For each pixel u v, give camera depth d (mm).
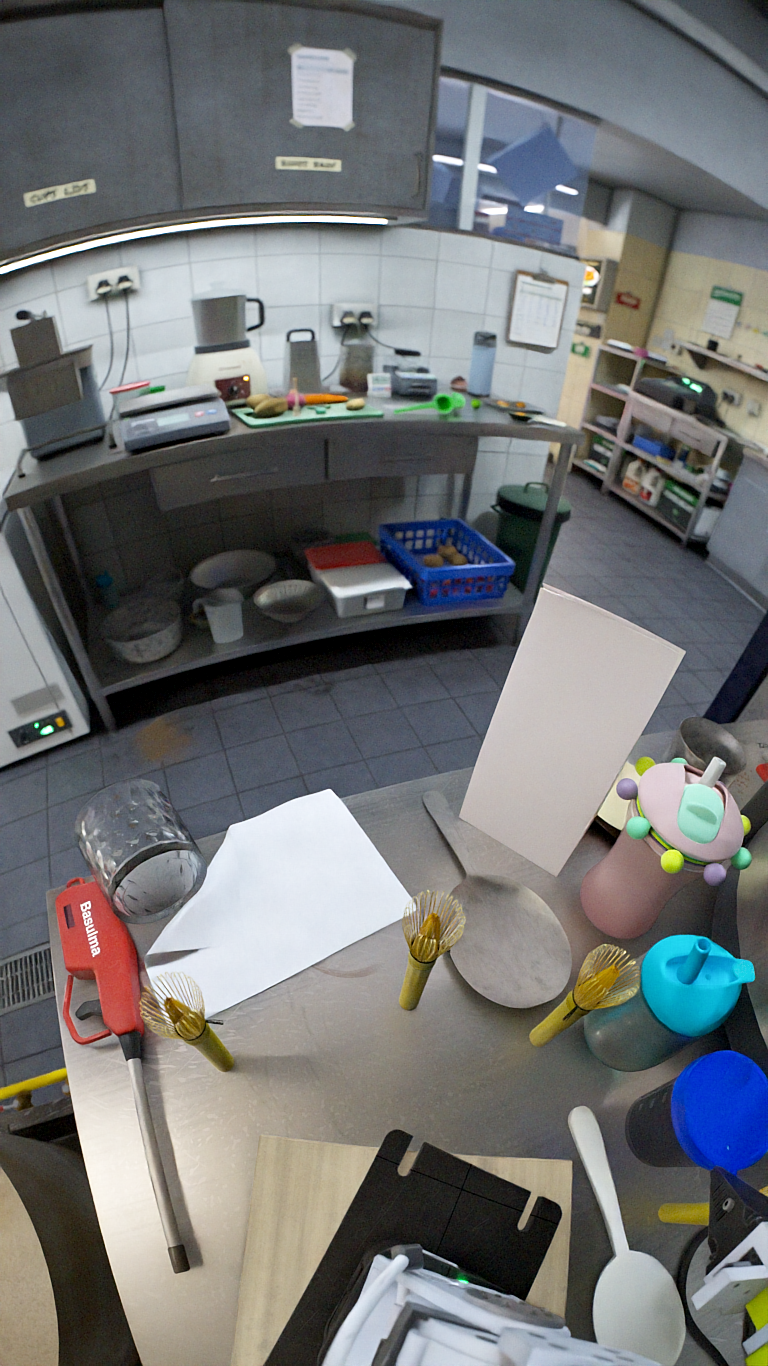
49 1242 427
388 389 1103
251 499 1550
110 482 1296
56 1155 607
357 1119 362
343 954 410
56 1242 438
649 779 314
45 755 1609
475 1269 304
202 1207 335
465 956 403
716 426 1827
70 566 1517
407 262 792
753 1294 164
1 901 1382
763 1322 157
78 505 1322
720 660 1983
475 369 1093
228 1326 304
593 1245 329
